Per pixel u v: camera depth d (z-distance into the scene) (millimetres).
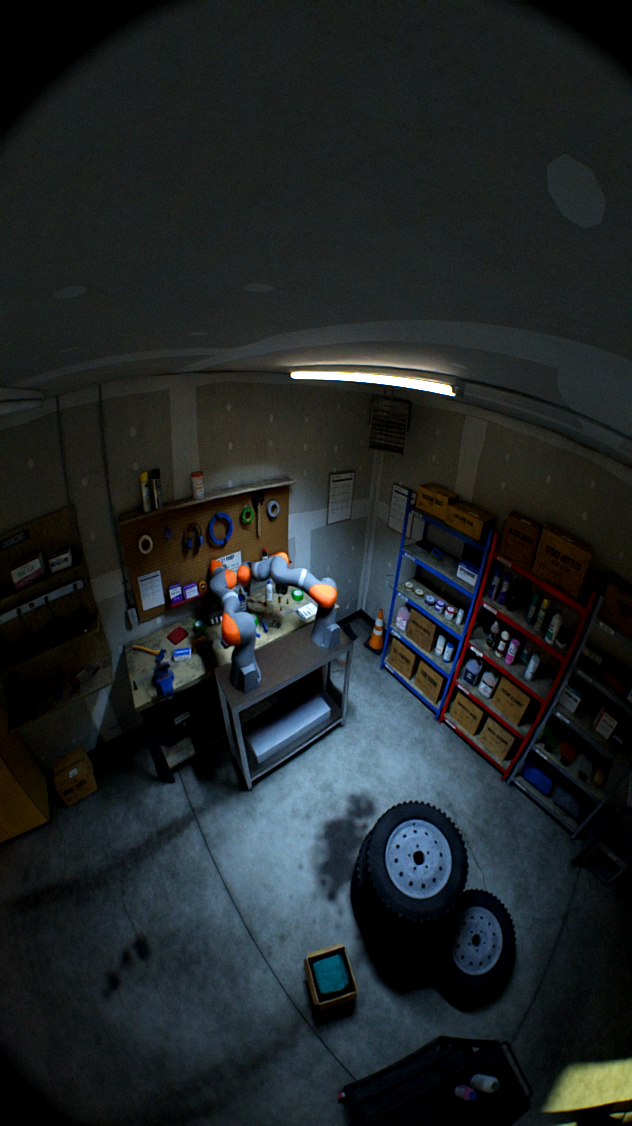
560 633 2189
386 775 2634
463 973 1228
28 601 1364
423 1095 453
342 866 1980
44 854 1274
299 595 2927
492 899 1594
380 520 3771
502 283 205
